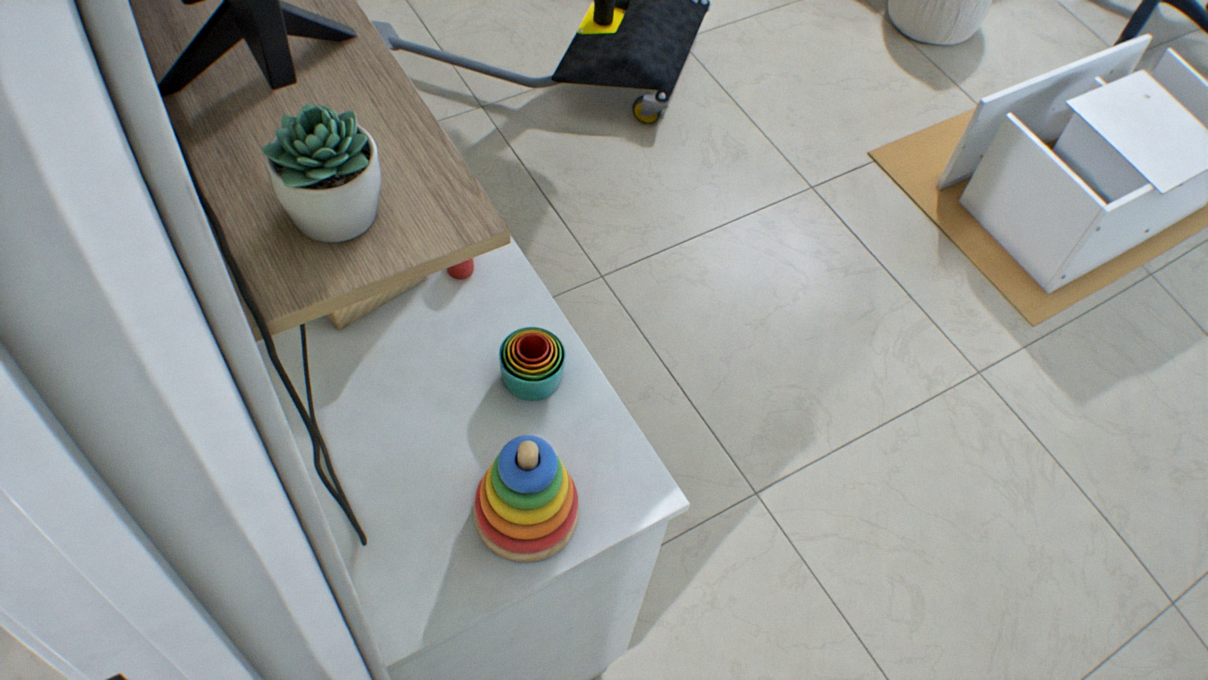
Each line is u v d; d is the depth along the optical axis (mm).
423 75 2421
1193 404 2048
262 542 423
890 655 1692
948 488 1887
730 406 1951
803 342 2055
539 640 1247
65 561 354
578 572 1112
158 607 393
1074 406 2019
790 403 1967
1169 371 2093
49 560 348
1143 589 1796
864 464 1901
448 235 770
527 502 1007
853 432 1940
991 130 2227
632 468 1160
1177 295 2220
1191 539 1863
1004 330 2117
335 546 483
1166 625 1757
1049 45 2709
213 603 442
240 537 409
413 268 751
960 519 1851
